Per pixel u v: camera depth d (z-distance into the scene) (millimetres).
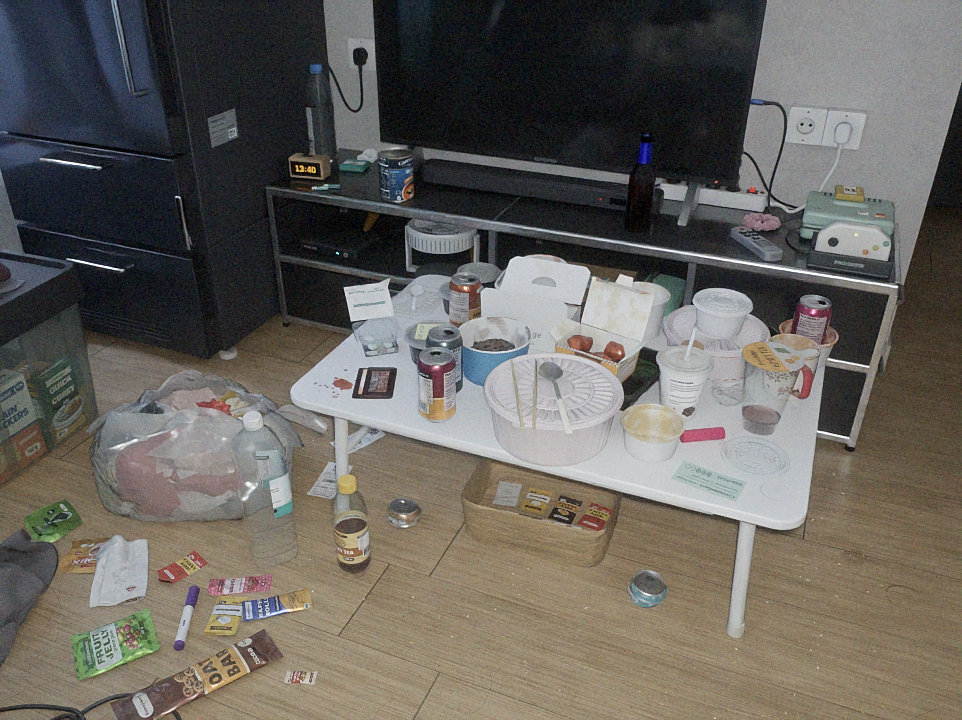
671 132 2005
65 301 1821
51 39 1878
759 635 1460
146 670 1387
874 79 1907
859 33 1876
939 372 2230
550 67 2044
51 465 1859
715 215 2050
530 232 1977
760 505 1270
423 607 1510
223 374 2196
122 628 1442
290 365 2238
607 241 1912
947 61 1836
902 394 2135
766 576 1582
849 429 1902
